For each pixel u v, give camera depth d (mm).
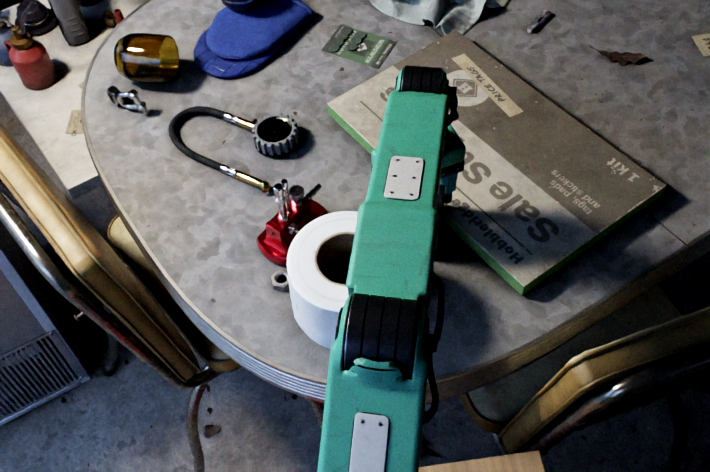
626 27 1376
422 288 682
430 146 798
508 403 1308
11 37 1729
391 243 708
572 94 1291
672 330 928
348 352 655
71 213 1093
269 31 1368
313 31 1411
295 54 1378
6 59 1832
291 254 1004
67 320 1972
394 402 657
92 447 1778
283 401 1819
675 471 1553
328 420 664
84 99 1333
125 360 1900
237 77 1351
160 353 1250
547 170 1163
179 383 1366
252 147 1256
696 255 1151
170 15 1451
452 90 898
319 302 960
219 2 1467
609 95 1286
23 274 1582
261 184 1191
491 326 1050
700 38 1348
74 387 1842
